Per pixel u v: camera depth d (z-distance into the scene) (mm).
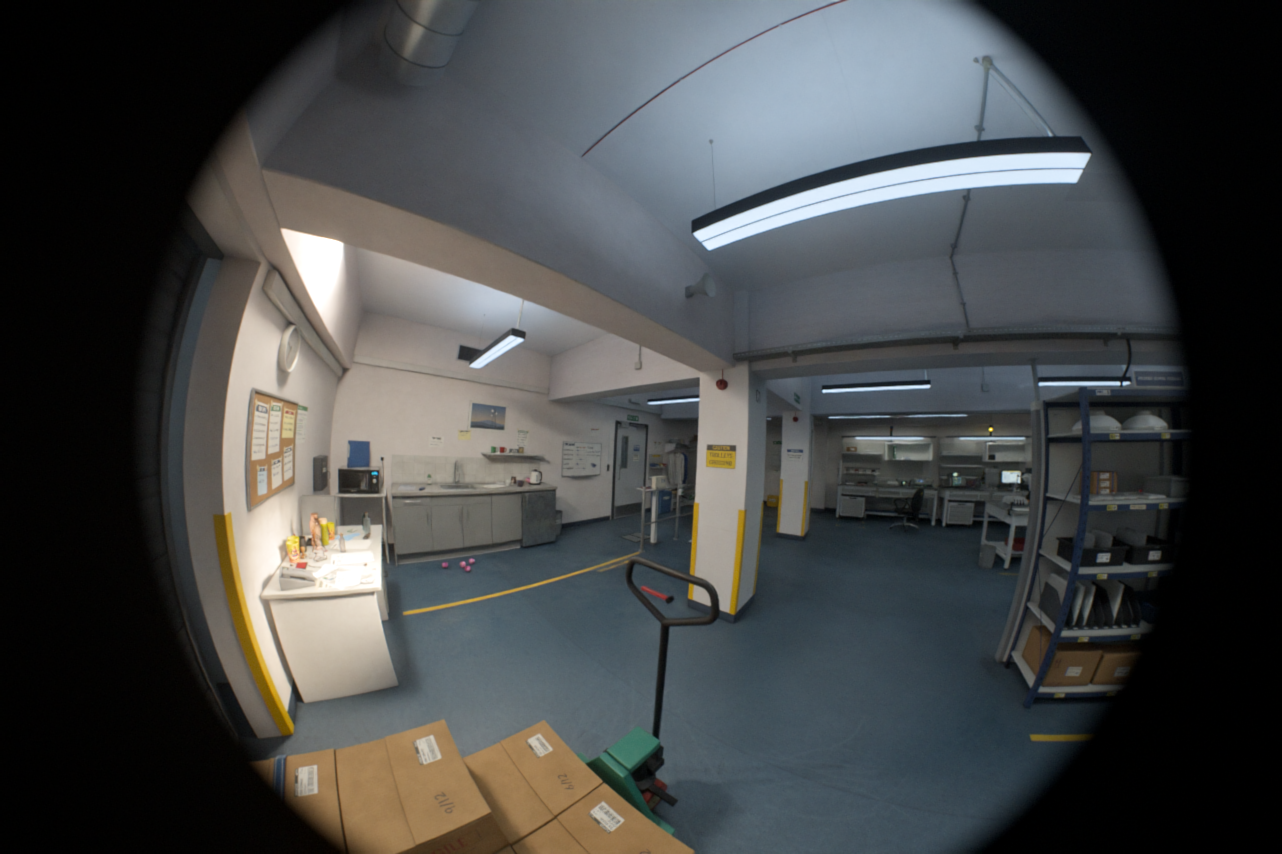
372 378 2604
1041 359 1055
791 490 4777
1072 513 818
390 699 855
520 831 338
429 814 226
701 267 2054
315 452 1651
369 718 671
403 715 798
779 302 2279
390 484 2780
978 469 4498
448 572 2581
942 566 2757
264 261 480
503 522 3508
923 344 1531
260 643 405
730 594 2292
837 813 494
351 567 1096
